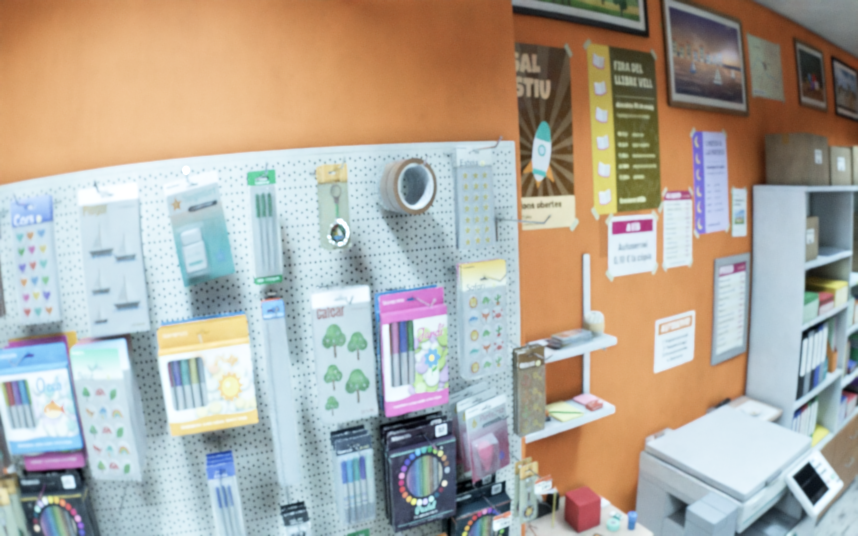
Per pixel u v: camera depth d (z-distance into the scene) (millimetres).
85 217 885
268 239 1061
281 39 1170
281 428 1060
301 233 1203
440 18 1322
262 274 1064
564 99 1972
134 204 924
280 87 1181
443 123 1352
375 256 1279
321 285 1232
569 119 1989
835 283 2586
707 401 2509
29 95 937
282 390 1054
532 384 1303
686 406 2435
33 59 930
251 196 1037
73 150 999
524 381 1293
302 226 1228
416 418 1288
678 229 2291
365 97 1264
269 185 1049
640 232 2189
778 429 2009
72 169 1003
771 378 2466
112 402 886
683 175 2282
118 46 1018
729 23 2365
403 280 1314
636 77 2116
